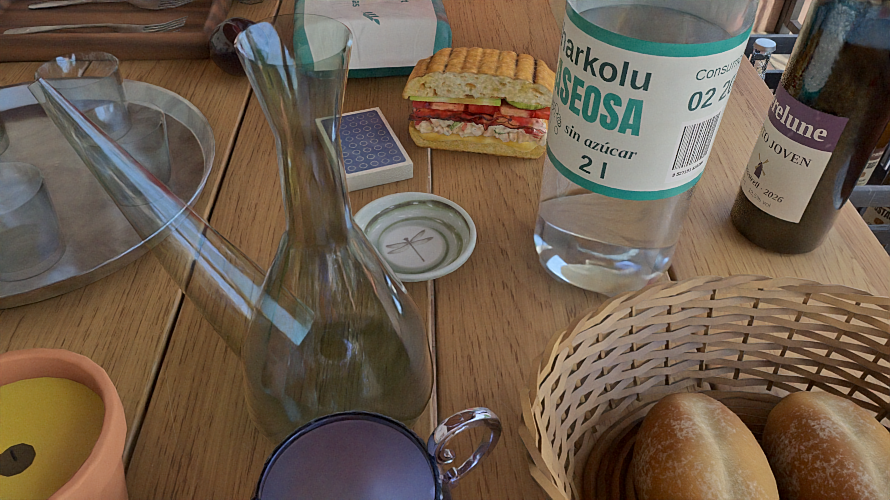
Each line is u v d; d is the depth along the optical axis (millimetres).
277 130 655
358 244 518
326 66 688
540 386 360
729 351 436
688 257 539
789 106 476
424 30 695
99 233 539
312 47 687
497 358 463
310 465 348
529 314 492
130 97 675
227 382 445
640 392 429
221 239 543
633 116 397
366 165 589
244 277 513
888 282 523
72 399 354
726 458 351
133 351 461
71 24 796
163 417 425
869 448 356
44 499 316
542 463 321
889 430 417
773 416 398
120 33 726
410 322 484
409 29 692
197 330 476
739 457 351
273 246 538
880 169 1087
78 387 358
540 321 488
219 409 430
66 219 550
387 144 612
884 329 404
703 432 363
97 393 353
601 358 406
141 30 783
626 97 391
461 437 419
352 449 354
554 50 781
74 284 490
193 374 449
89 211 558
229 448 411
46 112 662
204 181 559
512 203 582
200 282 509
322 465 352
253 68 702
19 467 330
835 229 566
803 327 420
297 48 687
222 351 463
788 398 399
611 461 402
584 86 404
